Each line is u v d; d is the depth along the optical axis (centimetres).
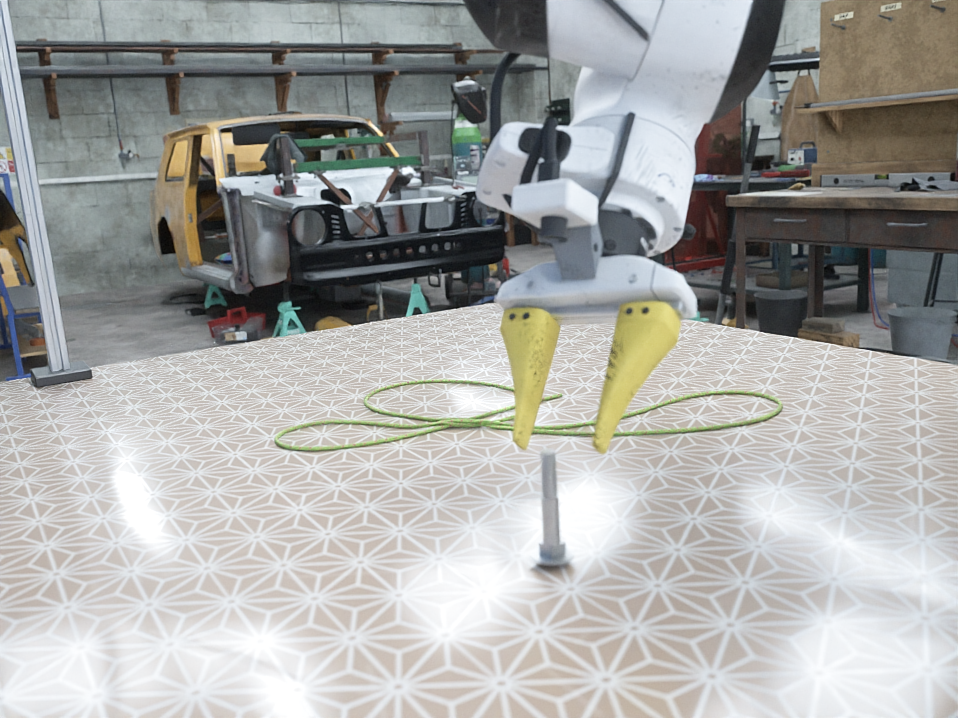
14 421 86.8
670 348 50.1
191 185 688.2
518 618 44.0
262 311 695.4
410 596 46.9
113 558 54.0
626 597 45.4
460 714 36.7
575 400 81.7
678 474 61.8
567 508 57.2
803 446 65.8
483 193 56.6
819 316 408.9
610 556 50.1
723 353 96.1
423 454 69.4
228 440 76.2
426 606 45.8
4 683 41.1
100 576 51.6
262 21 957.4
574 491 59.9
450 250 551.8
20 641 44.8
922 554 48.0
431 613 45.0
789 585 45.5
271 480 65.8
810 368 87.7
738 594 45.0
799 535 51.2
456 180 629.8
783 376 85.4
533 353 52.4
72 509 62.5
